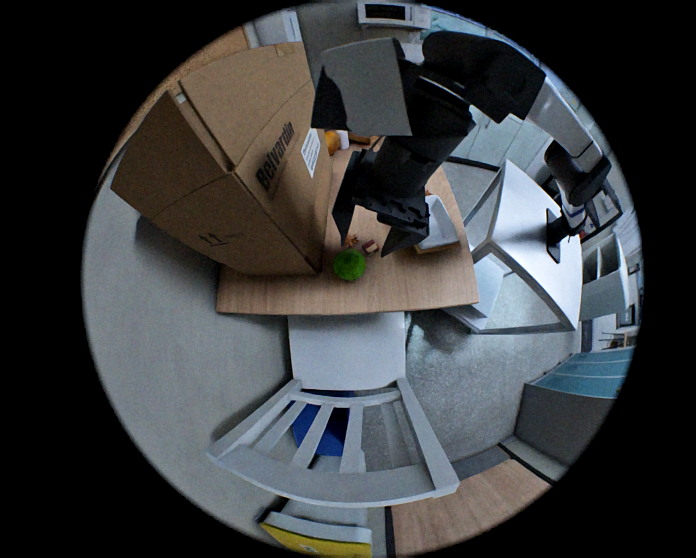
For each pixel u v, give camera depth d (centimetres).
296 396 44.6
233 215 14.3
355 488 13.0
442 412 87.3
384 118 7.6
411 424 29.3
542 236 31.7
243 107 7.2
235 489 12.6
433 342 100.3
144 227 13.2
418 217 17.4
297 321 62.4
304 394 46.8
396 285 34.6
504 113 5.0
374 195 16.3
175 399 15.0
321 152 30.2
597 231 47.5
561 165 9.8
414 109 8.3
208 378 27.4
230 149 8.0
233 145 8.2
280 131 13.9
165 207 9.7
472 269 34.6
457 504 26.3
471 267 34.7
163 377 14.3
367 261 36.1
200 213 12.7
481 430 78.6
